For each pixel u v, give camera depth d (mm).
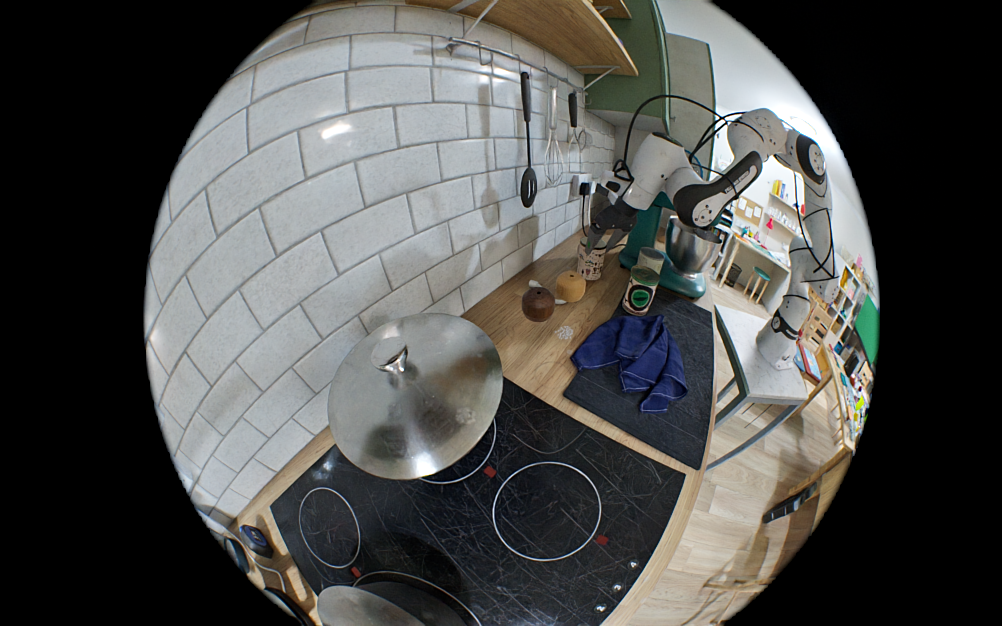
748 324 510
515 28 221
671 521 185
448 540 199
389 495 240
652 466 258
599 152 846
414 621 56
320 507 191
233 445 122
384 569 143
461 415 191
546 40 276
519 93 373
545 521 222
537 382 404
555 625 88
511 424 339
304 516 164
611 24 266
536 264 727
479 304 582
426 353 232
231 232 106
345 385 205
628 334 456
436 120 281
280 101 73
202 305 83
